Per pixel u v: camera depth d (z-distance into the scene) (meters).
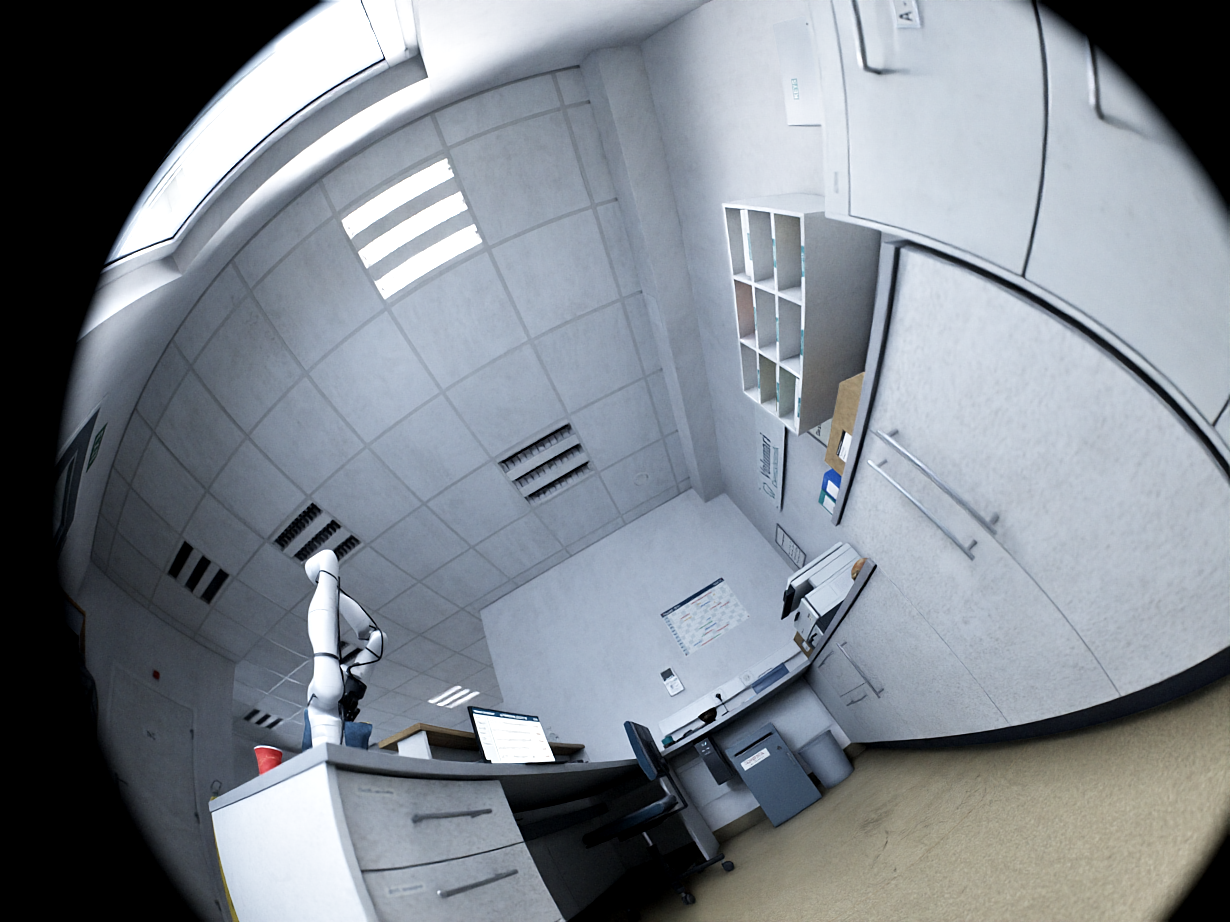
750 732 2.224
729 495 3.365
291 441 1.315
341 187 0.704
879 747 1.751
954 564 0.644
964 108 0.157
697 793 2.039
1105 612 0.313
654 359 2.366
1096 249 0.149
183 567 0.977
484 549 2.724
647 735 1.710
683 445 3.032
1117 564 0.279
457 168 0.980
